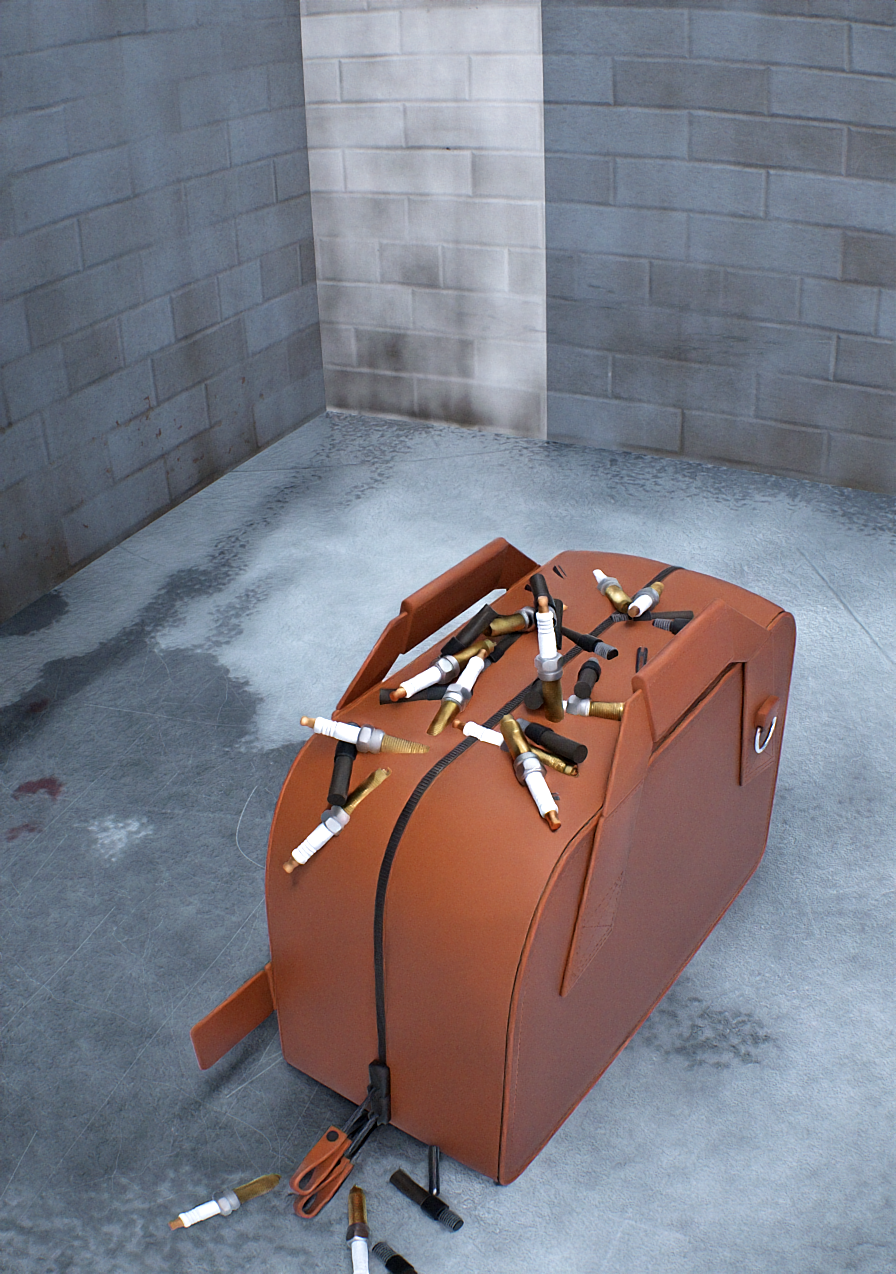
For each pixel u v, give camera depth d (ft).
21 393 4.050
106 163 4.164
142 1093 2.343
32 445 4.160
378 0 4.849
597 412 5.370
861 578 4.261
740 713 2.418
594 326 5.178
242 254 5.095
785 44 4.209
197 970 2.679
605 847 1.961
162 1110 2.304
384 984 2.048
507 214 5.103
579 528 4.702
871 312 4.588
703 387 5.084
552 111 4.780
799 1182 2.077
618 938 2.184
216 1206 2.047
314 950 2.133
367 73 5.051
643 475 5.153
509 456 5.389
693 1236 1.991
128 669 3.881
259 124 4.977
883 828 3.026
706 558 4.440
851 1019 2.452
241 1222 2.054
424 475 5.227
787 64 4.248
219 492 5.156
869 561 4.379
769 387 4.946
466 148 5.032
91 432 4.447
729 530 4.647
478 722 2.134
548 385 5.416
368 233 5.448
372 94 5.092
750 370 4.949
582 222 4.969
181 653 3.962
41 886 2.936
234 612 4.199
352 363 5.830
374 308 5.627
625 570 2.625
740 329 4.883
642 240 4.890
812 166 4.411
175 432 4.935
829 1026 2.441
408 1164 2.187
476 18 4.709
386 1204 2.099
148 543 4.730
